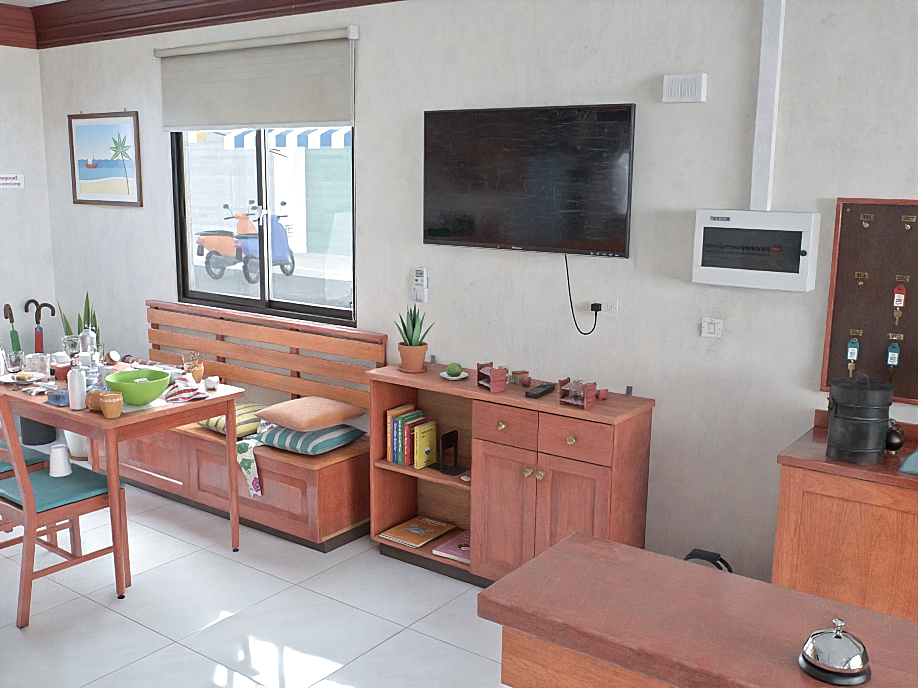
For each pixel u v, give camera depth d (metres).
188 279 5.117
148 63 4.990
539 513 3.470
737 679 1.105
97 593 3.671
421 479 4.243
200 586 3.749
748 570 3.366
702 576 1.389
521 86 3.630
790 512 2.823
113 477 3.521
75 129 5.482
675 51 3.238
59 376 4.106
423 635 3.377
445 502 4.177
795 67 3.006
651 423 3.508
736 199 3.189
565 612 1.270
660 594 1.328
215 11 4.591
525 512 3.508
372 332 4.277
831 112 2.961
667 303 3.400
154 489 4.806
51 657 3.181
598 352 3.604
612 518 3.325
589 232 3.456
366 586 3.772
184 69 4.797
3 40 5.411
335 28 4.158
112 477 3.520
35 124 5.653
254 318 4.694
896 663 1.142
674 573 1.398
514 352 3.840
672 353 3.418
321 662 3.181
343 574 3.882
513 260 3.775
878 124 2.883
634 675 1.235
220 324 4.875
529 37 3.576
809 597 1.322
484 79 3.727
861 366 3.005
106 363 4.431
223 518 4.488
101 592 3.681
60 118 5.572
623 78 3.370
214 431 4.455
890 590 2.686
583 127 3.405
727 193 3.204
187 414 3.784
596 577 1.382
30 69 5.583
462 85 3.795
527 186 3.587
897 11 2.802
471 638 3.360
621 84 3.378
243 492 4.289
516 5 3.589
